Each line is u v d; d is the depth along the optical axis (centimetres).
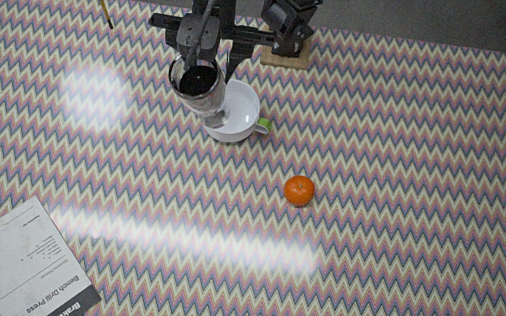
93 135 90.3
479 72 96.9
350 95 94.4
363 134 91.7
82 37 97.3
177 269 82.4
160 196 86.7
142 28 98.4
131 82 94.2
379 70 96.5
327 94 94.4
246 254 83.6
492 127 92.9
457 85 95.8
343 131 91.8
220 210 86.1
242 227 85.1
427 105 94.1
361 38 98.9
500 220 86.7
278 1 82.6
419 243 85.0
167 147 89.8
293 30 84.2
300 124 92.1
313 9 84.1
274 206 86.6
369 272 83.1
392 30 188.8
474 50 98.6
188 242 84.0
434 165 90.0
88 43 96.9
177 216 85.5
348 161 89.8
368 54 97.6
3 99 92.3
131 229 84.5
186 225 85.0
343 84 95.2
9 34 97.1
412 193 88.0
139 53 96.4
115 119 91.5
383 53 97.8
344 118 92.7
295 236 84.8
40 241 83.0
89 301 79.9
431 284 82.6
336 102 93.8
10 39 96.8
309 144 90.7
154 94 93.4
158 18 67.1
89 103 92.5
